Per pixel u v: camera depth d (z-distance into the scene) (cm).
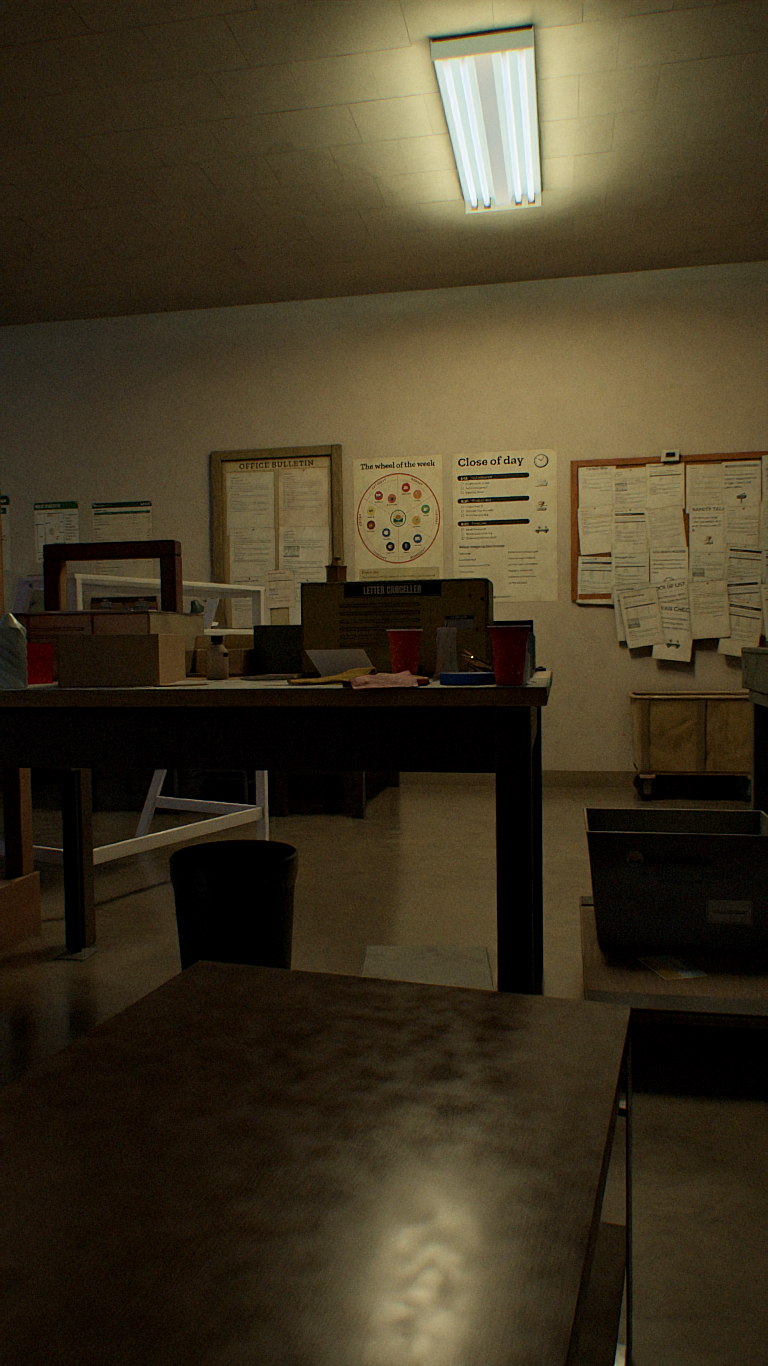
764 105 378.2
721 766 505.1
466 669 224.4
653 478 549.4
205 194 445.6
